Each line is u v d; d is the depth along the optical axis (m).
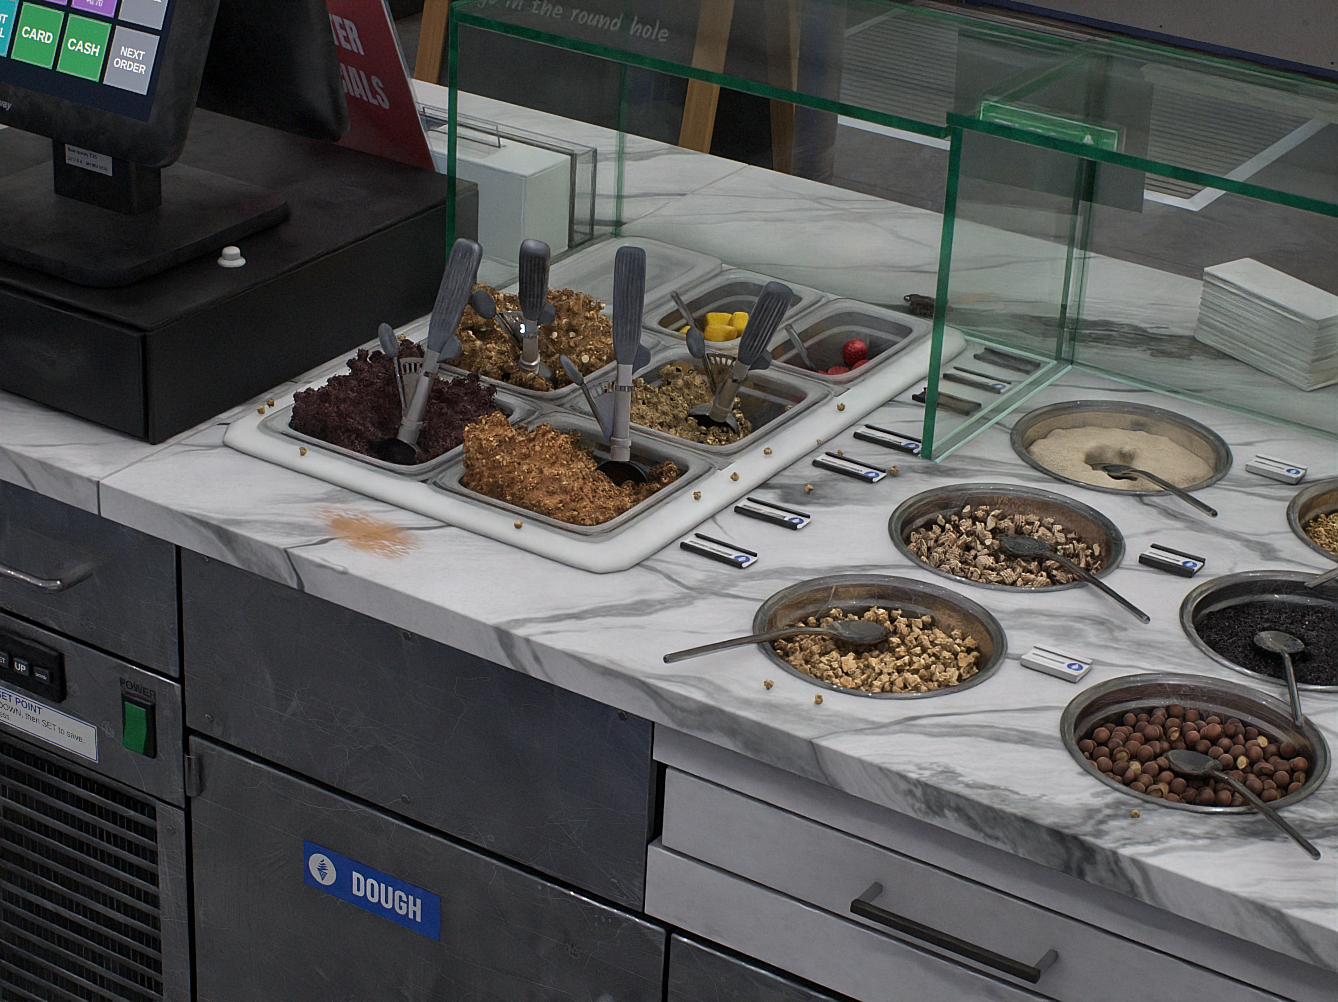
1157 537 2.131
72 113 2.139
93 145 2.128
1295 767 1.863
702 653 1.908
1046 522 2.175
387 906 2.151
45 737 2.307
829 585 2.035
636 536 2.068
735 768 1.913
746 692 1.891
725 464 2.186
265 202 2.343
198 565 2.136
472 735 2.039
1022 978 1.800
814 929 1.925
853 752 1.828
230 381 2.246
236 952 2.269
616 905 2.028
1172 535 2.135
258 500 2.114
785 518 2.123
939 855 1.844
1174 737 1.900
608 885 2.017
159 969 2.401
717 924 1.972
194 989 2.324
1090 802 1.787
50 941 2.473
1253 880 1.715
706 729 1.886
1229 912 1.709
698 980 2.001
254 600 2.115
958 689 1.904
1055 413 2.331
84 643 2.246
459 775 2.060
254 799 2.193
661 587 2.020
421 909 2.132
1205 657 1.965
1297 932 1.687
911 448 2.240
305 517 2.093
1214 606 2.064
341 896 2.176
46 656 2.262
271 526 2.077
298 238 2.323
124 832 2.298
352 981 2.204
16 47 2.167
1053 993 1.832
